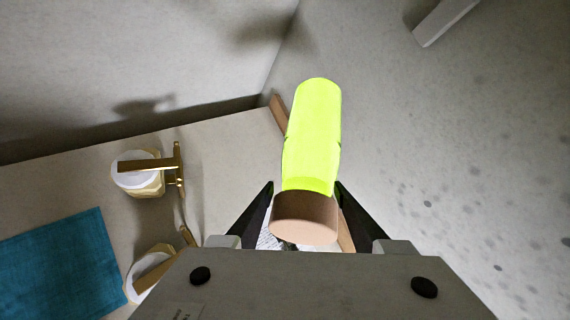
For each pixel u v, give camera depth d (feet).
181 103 1.635
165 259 0.982
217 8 1.082
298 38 1.358
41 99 1.110
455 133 0.807
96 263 1.111
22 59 0.910
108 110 1.378
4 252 1.018
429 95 0.841
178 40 1.147
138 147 1.389
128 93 1.324
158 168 1.093
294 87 1.545
